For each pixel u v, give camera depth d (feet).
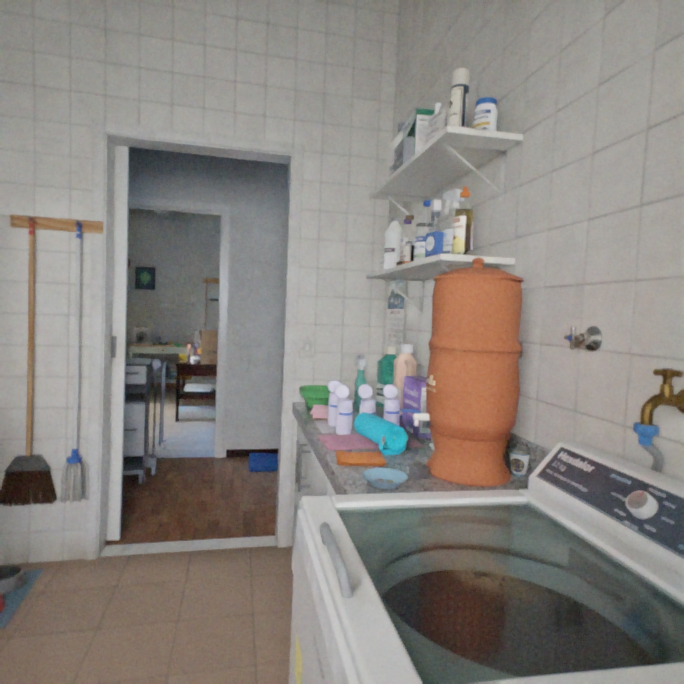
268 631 6.557
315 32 8.540
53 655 6.020
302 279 8.715
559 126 4.246
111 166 8.278
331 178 8.724
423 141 6.118
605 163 3.701
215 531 9.399
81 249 7.984
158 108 8.103
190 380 24.620
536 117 4.578
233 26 8.270
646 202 3.321
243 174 13.818
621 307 3.496
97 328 8.051
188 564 8.171
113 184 8.432
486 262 4.759
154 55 8.053
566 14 4.226
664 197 3.186
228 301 13.916
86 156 7.929
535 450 4.299
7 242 7.773
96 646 6.185
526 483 4.059
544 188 4.416
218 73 8.260
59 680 5.635
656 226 3.236
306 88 8.558
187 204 13.524
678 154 3.102
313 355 8.803
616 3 3.673
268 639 6.401
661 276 3.183
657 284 3.211
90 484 8.157
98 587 7.448
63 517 8.145
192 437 16.143
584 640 2.937
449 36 6.589
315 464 5.607
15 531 8.016
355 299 8.926
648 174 3.316
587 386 3.800
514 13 5.030
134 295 25.497
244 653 6.132
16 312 7.848
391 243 7.099
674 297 3.086
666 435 3.113
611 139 3.652
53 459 8.068
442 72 6.770
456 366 3.931
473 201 5.733
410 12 8.171
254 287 14.039
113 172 8.415
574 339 3.686
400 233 7.087
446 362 3.993
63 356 8.015
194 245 25.953
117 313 8.654
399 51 8.672
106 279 8.139
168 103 8.132
